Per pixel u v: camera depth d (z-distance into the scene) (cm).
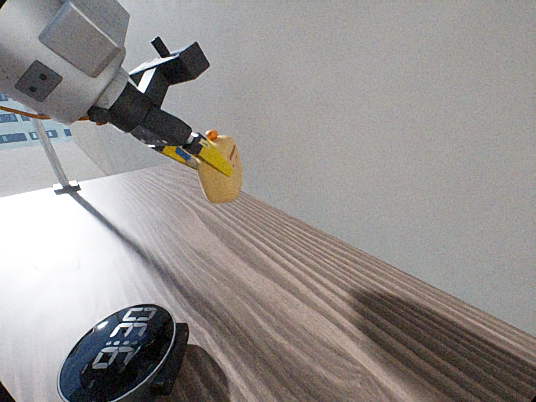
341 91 45.6
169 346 23.7
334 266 39.0
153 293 34.5
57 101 18.4
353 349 26.5
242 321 30.0
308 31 46.5
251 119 67.5
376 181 46.3
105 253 43.3
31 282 37.1
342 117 47.2
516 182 32.0
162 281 36.6
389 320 29.7
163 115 24.5
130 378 21.0
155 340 24.0
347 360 25.5
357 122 45.2
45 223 53.9
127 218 55.2
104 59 17.3
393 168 43.1
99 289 35.4
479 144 33.5
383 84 39.8
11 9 14.5
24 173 348.4
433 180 39.0
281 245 44.6
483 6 29.2
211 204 61.1
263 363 25.4
